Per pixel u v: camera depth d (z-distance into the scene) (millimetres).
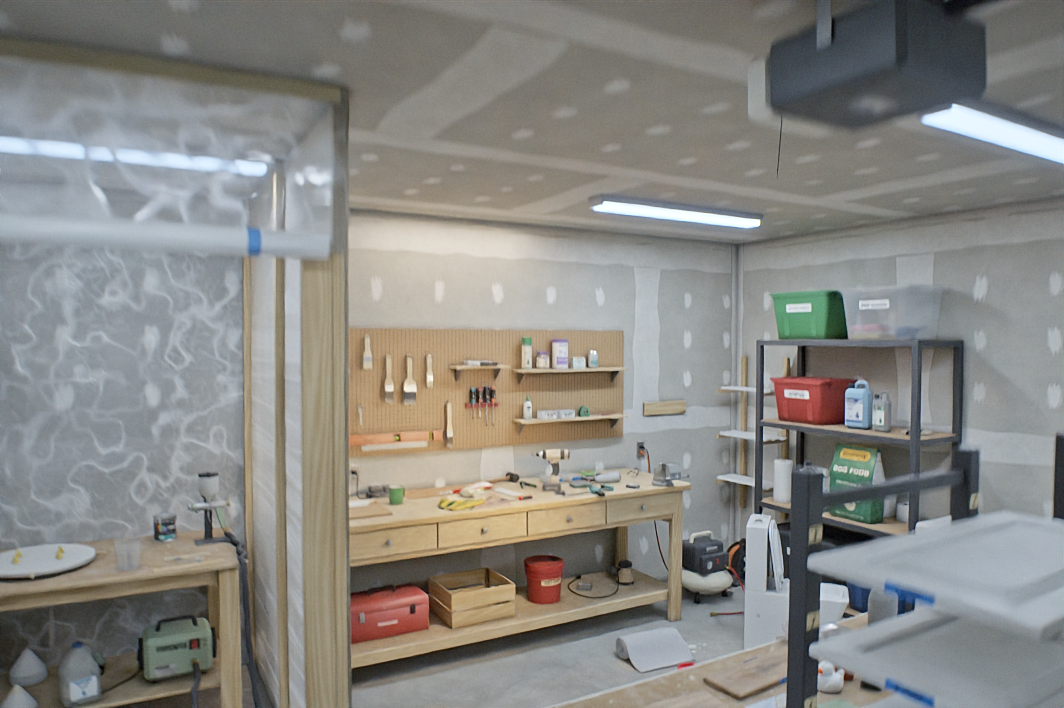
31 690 3175
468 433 4615
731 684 2203
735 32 1799
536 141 2822
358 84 2182
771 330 5470
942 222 4283
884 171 3260
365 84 2182
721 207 4202
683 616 4741
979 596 971
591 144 2863
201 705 3512
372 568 4345
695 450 5587
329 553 2215
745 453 5688
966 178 3364
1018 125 2395
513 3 1650
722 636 4409
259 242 2017
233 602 3302
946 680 1051
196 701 3151
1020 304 3897
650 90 2234
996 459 4016
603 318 5140
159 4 1631
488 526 3959
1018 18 1672
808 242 5159
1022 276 3886
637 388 5299
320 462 2198
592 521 4297
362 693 3676
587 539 5108
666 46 1891
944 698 985
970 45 1392
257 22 1739
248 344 3930
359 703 3572
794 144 2832
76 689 3047
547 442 4904
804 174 3344
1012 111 2365
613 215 4496
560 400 4948
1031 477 3849
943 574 1070
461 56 1967
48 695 3136
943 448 4292
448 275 4554
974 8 1316
